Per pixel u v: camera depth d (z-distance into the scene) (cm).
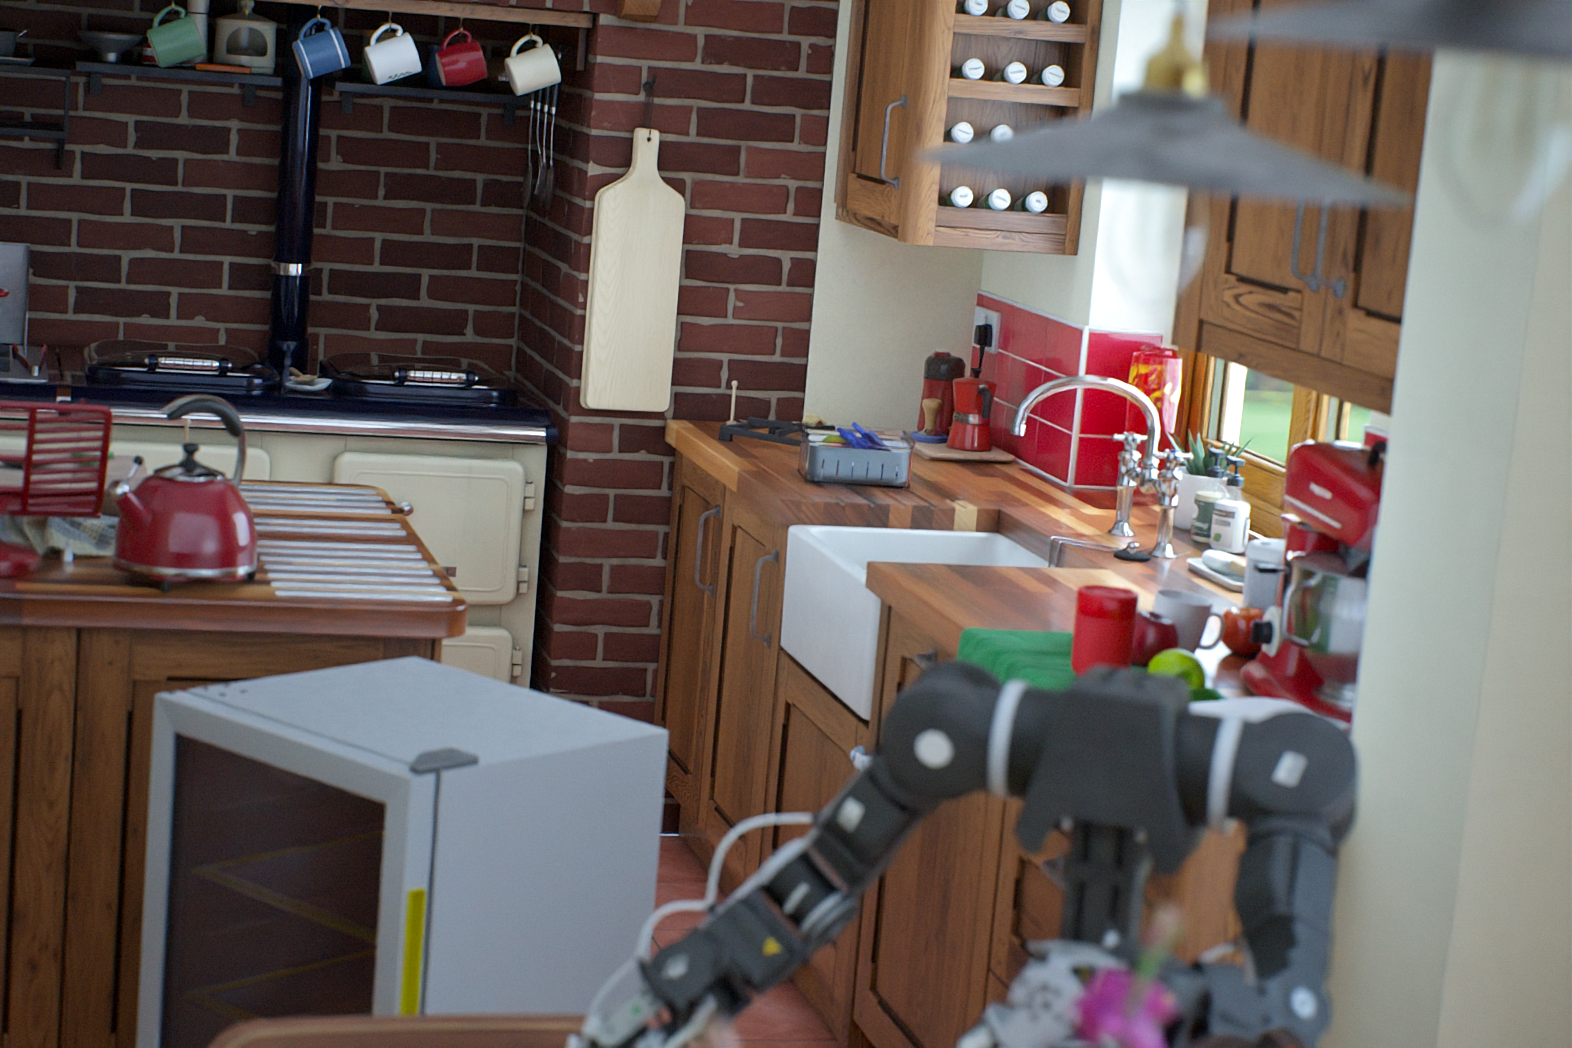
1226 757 254.9
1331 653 396.8
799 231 641.9
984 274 652.1
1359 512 394.2
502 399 644.7
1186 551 531.3
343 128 682.6
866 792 267.8
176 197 676.2
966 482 589.4
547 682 648.6
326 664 429.4
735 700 589.2
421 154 687.9
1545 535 340.5
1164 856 256.6
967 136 586.4
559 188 657.8
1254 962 250.8
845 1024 505.0
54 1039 429.4
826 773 525.9
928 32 582.6
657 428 642.2
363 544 468.6
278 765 372.6
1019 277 630.3
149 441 620.8
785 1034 537.4
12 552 425.9
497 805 369.3
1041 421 611.9
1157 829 256.5
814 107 637.9
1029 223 593.6
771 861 274.5
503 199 694.5
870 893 495.0
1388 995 360.8
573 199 643.3
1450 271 353.0
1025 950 423.5
